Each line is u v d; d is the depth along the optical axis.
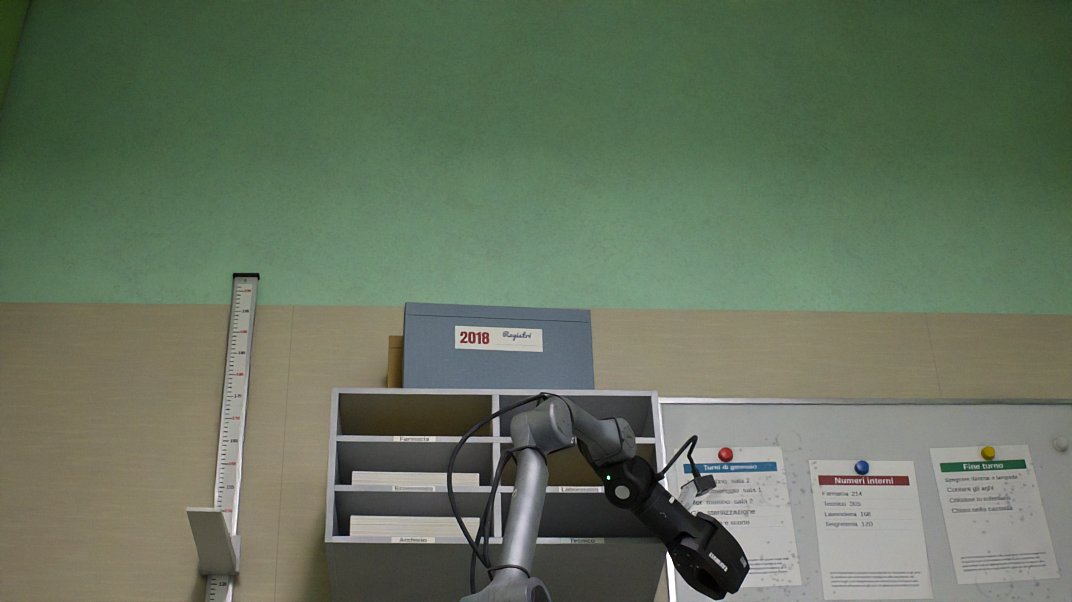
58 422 2.988
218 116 3.461
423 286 3.234
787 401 3.115
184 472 2.948
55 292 3.163
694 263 3.316
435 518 2.589
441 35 3.646
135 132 3.420
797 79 3.645
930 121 3.602
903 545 2.951
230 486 2.922
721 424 3.080
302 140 3.436
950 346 3.238
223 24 3.624
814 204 3.432
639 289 3.268
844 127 3.570
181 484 2.933
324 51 3.593
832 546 2.941
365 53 3.598
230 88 3.510
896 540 2.957
